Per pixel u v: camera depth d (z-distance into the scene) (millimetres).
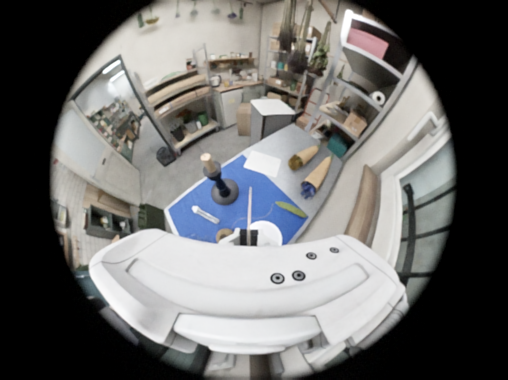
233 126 2181
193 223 470
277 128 1144
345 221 259
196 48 745
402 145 121
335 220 323
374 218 181
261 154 694
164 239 56
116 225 723
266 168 643
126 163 1131
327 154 742
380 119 294
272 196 560
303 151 627
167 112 1036
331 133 1054
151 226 861
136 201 1104
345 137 827
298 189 584
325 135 1011
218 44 868
